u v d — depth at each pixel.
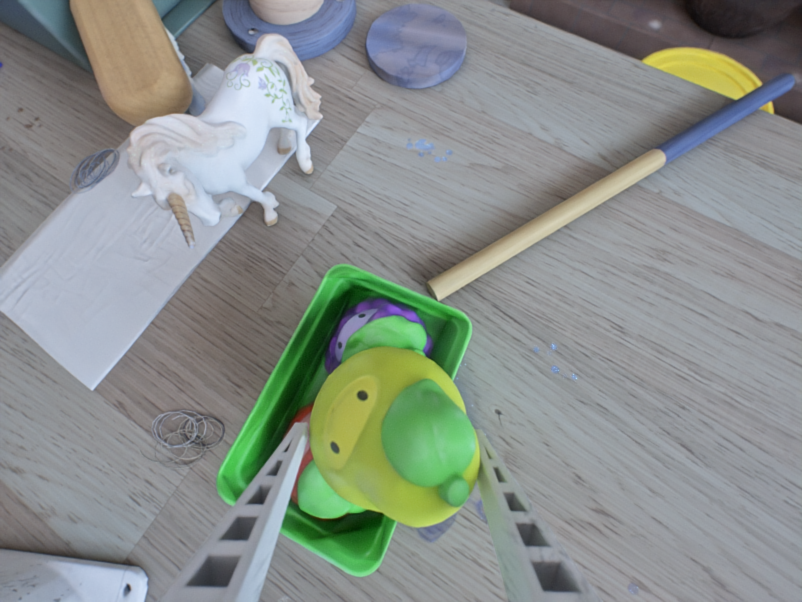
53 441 0.189
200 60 0.267
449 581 0.164
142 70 0.197
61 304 0.210
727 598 0.159
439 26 0.257
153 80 0.194
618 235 0.213
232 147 0.165
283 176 0.234
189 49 0.271
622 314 0.199
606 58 0.255
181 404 0.192
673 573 0.162
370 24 0.273
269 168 0.235
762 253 0.207
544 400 0.187
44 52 0.275
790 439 0.177
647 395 0.186
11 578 0.153
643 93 0.244
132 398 0.194
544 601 0.060
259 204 0.228
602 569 0.164
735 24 1.109
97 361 0.199
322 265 0.214
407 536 0.170
